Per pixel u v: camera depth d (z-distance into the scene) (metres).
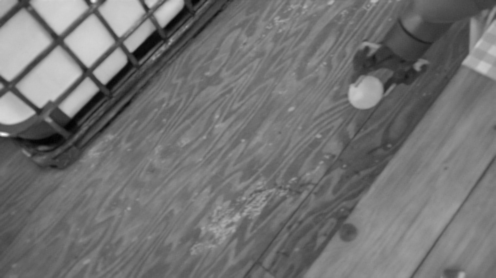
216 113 2.292
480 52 1.333
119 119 2.381
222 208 2.086
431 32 0.972
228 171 2.154
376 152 2.063
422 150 1.248
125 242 2.104
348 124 2.141
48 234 2.189
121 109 2.391
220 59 2.420
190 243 2.047
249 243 2.000
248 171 2.136
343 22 2.375
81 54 2.090
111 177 2.253
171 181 2.186
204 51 2.460
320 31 2.378
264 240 1.993
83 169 2.299
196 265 2.002
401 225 1.179
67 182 2.286
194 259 2.015
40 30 1.904
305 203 2.027
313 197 2.031
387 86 1.123
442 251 1.136
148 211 2.145
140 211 2.152
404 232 1.170
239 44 2.437
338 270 1.162
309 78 2.278
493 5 0.774
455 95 1.294
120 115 2.390
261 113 2.247
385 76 2.207
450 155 1.229
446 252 1.134
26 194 2.300
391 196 1.213
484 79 1.298
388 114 2.126
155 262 2.041
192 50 2.476
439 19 0.829
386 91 1.123
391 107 2.137
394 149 2.054
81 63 2.079
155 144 2.283
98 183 2.252
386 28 2.314
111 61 2.222
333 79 2.251
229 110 2.286
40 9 1.862
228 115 2.275
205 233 2.053
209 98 2.335
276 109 2.241
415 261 1.138
